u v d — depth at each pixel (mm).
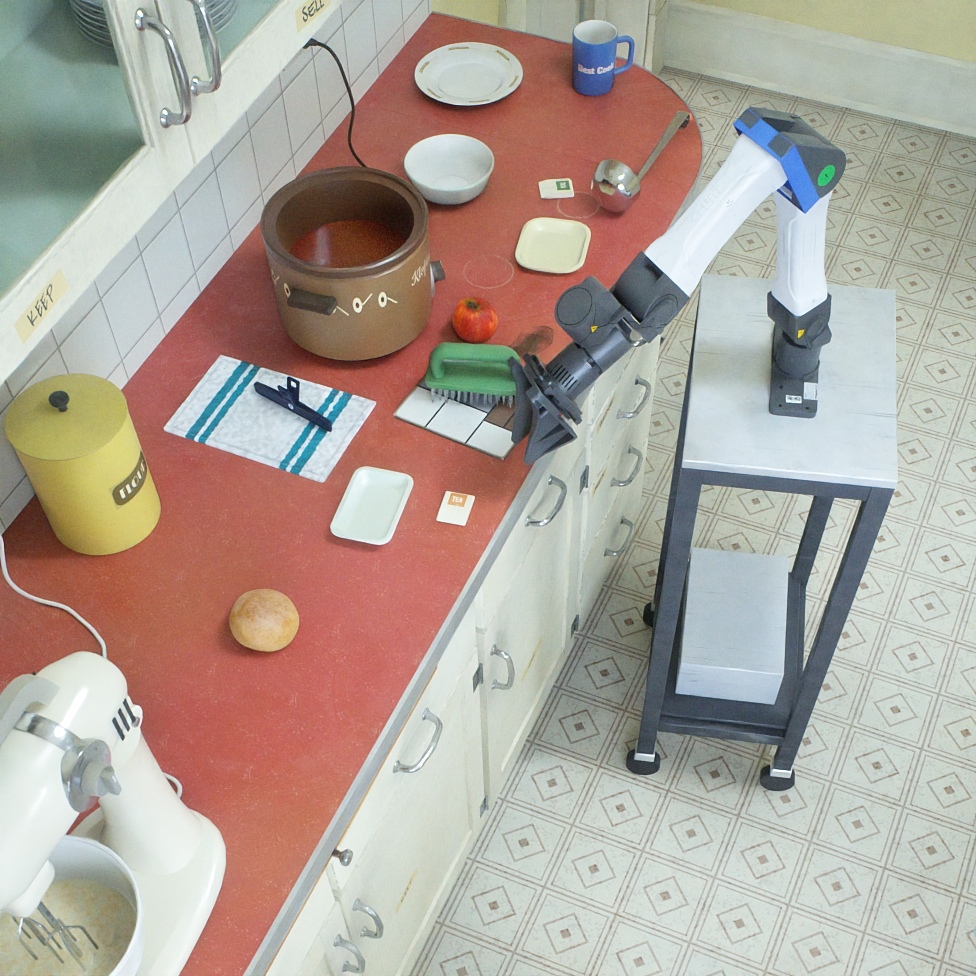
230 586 1680
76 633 1643
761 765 2593
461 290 1974
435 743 1739
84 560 1705
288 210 1827
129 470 1627
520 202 2082
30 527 1736
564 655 2550
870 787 2564
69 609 1656
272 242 1770
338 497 1758
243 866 1469
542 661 2411
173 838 1414
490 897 2449
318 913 1632
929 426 3074
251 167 1989
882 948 2387
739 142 1503
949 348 3212
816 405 1842
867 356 1907
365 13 2150
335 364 1893
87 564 1702
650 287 1555
